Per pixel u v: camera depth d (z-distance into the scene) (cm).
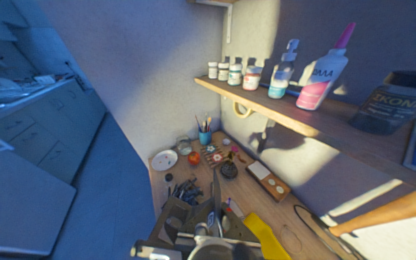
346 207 29.6
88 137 172.5
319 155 31.1
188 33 41.8
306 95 20.4
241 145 63.0
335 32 21.8
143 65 40.0
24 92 124.2
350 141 14.2
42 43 187.6
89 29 30.3
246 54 40.9
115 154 163.9
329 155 29.1
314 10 23.3
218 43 49.0
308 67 27.0
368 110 14.8
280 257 29.0
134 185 124.8
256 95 28.8
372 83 20.1
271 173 47.8
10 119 90.0
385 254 25.9
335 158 28.2
